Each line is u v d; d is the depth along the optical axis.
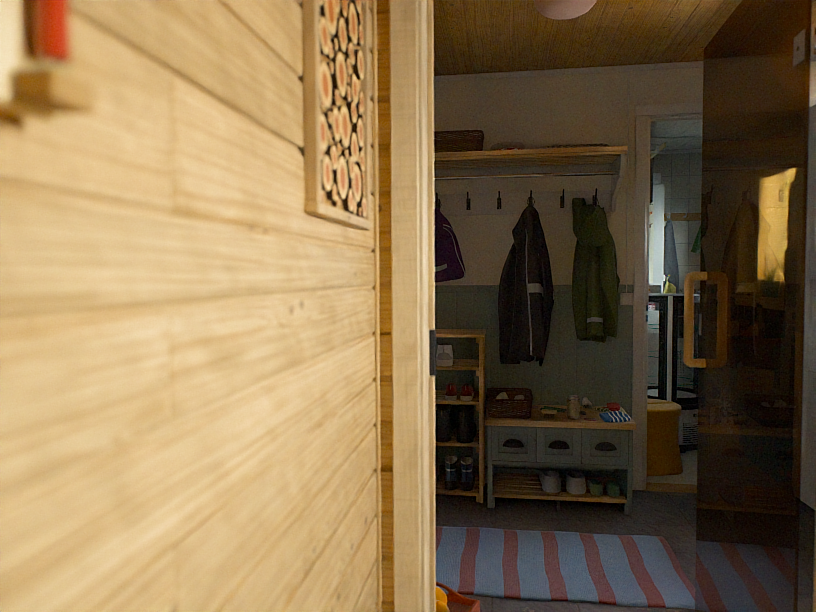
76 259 0.395
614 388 3.492
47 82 0.304
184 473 0.529
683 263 5.785
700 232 5.691
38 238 0.363
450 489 3.360
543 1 2.457
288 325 0.784
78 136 0.397
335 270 1.001
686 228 5.766
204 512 0.568
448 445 3.325
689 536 2.874
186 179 0.532
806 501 3.229
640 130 3.395
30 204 0.356
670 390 4.184
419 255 1.290
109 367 0.429
